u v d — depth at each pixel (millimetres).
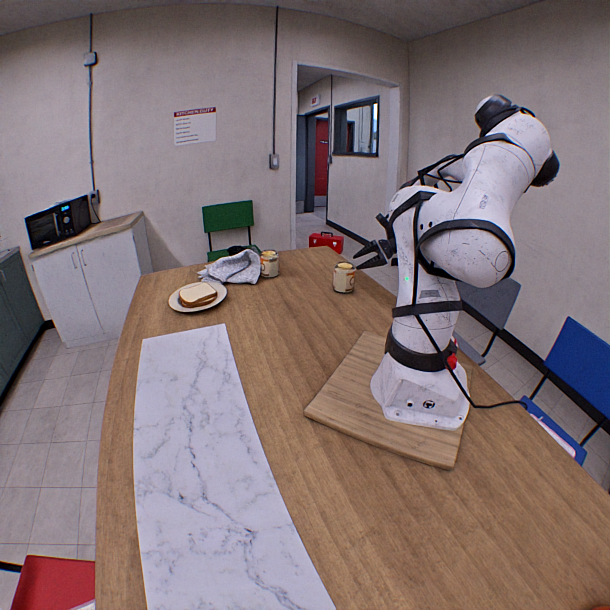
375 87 2495
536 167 269
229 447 424
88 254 1430
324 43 1581
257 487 360
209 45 1311
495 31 929
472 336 1926
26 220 1087
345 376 568
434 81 1722
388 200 2782
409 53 1792
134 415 453
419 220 344
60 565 258
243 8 1184
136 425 432
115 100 1265
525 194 1385
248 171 2042
